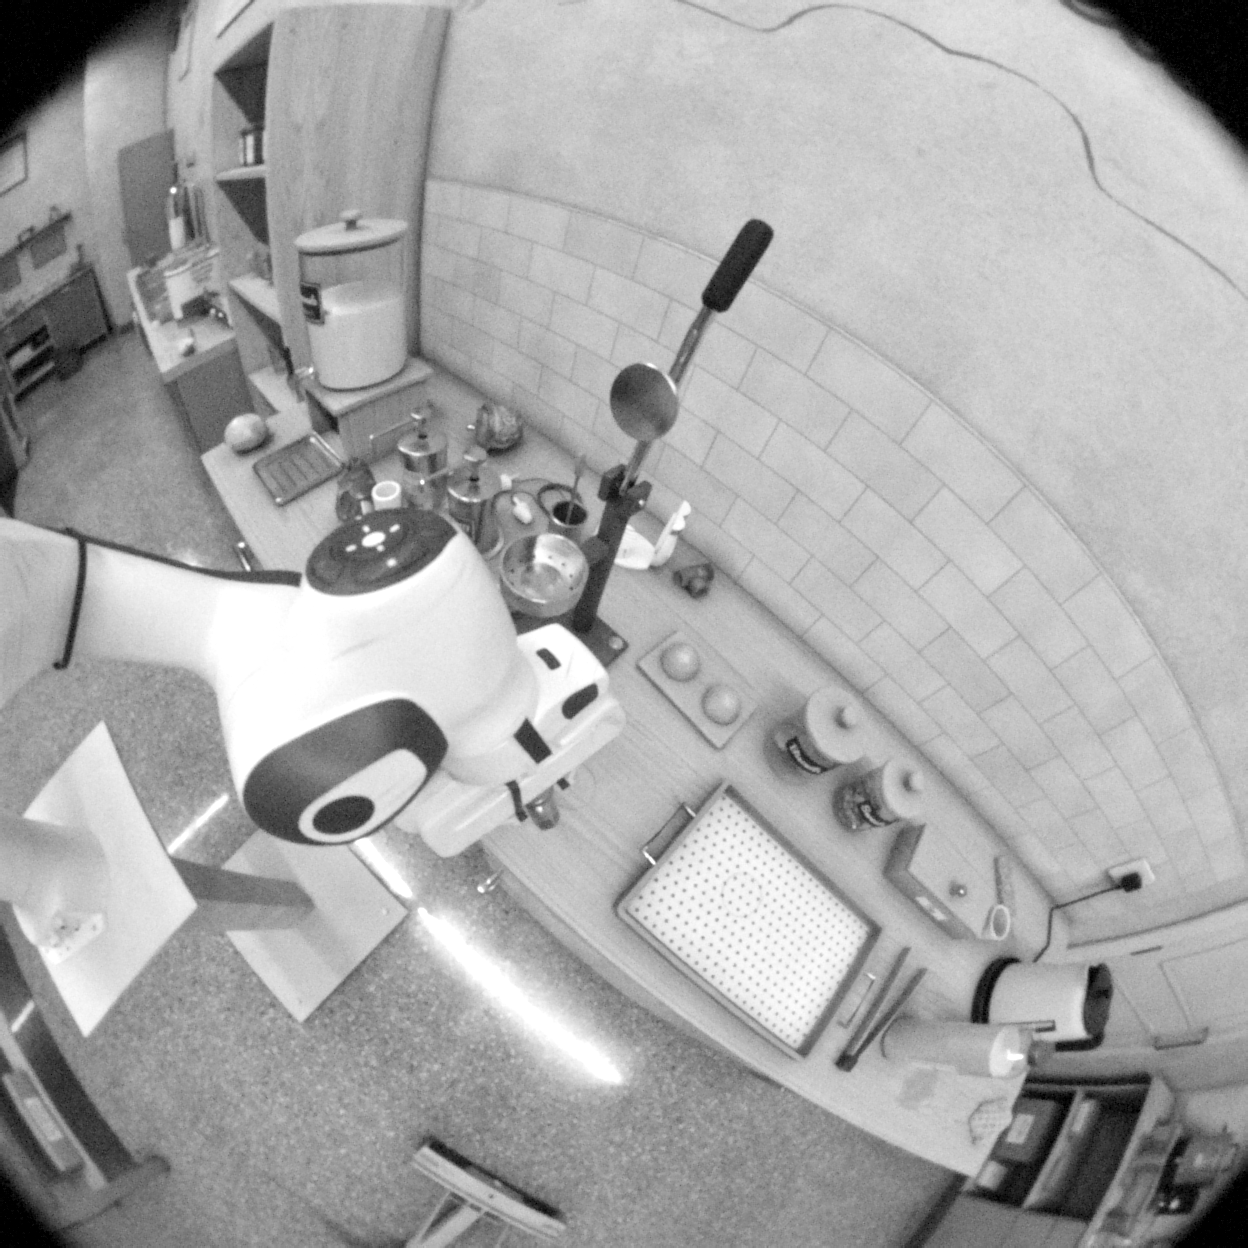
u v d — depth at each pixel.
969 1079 0.446
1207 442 0.194
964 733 0.651
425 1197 0.713
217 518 1.619
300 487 0.682
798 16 0.160
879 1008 0.488
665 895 0.532
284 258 0.545
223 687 0.194
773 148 0.327
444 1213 0.693
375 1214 0.625
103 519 1.433
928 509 0.510
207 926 0.614
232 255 0.707
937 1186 0.852
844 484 0.574
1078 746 0.497
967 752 0.665
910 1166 0.926
